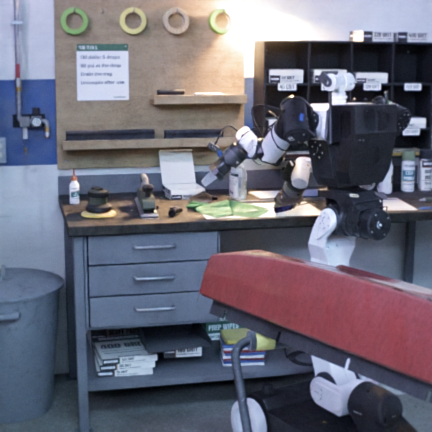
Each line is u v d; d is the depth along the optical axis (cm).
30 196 411.1
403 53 439.2
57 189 413.4
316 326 210.9
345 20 429.8
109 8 400.9
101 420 377.7
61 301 424.1
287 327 218.8
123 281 353.7
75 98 405.2
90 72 404.4
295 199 366.2
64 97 404.0
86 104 406.9
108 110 409.8
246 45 421.0
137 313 357.6
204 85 417.9
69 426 371.2
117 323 356.4
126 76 408.5
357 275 229.0
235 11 414.5
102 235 348.1
